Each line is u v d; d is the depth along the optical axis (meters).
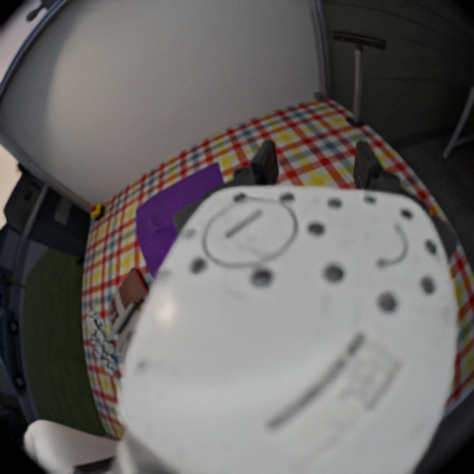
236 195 0.071
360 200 0.054
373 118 0.896
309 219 0.051
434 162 0.998
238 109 0.676
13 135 0.262
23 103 0.209
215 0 0.256
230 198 0.072
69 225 1.354
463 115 0.483
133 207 0.718
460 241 0.685
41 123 0.340
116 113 0.509
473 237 0.621
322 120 0.601
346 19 0.342
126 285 0.499
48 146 0.439
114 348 0.443
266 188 0.072
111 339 0.465
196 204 0.103
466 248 0.637
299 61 0.513
